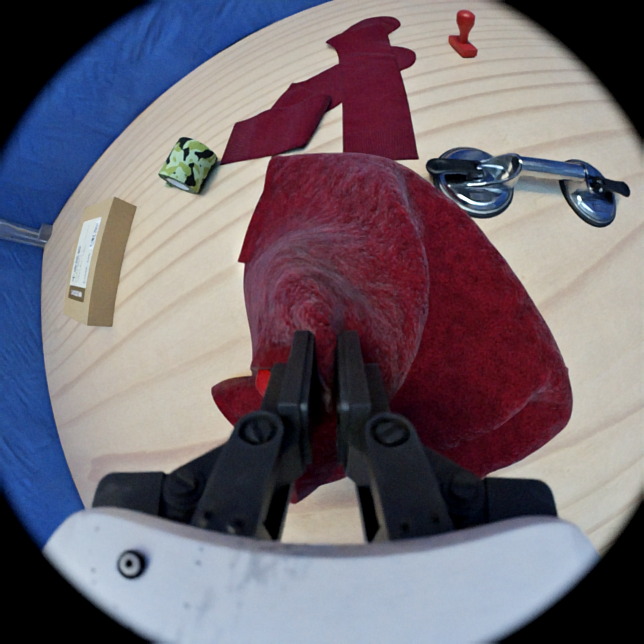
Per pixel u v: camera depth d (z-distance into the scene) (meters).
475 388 0.154
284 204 0.222
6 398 0.288
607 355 0.142
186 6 0.185
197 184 0.244
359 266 0.149
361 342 0.108
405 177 0.177
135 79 0.275
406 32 0.206
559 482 0.146
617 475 0.122
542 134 0.162
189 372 0.255
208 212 0.260
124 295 0.299
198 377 0.251
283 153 0.239
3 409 0.272
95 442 0.323
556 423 0.128
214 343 0.246
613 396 0.136
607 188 0.125
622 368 0.134
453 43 0.179
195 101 0.297
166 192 0.288
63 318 0.376
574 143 0.151
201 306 0.254
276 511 0.054
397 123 0.204
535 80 0.159
